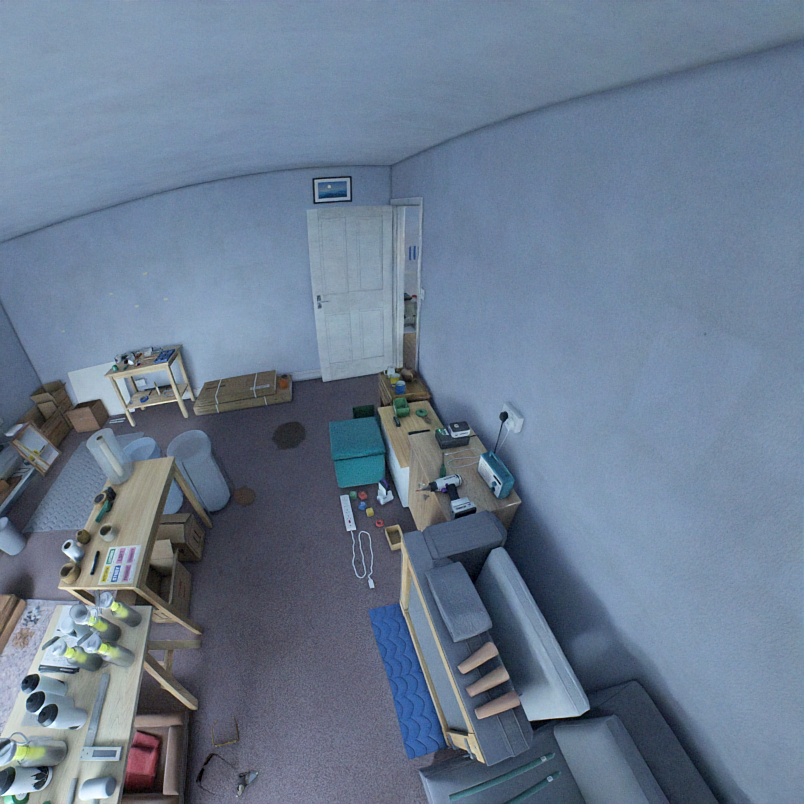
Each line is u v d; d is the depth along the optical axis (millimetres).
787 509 375
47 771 379
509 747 534
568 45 422
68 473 2258
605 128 646
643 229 661
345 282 3245
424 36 470
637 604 785
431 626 930
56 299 2293
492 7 347
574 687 672
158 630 1316
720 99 341
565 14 327
